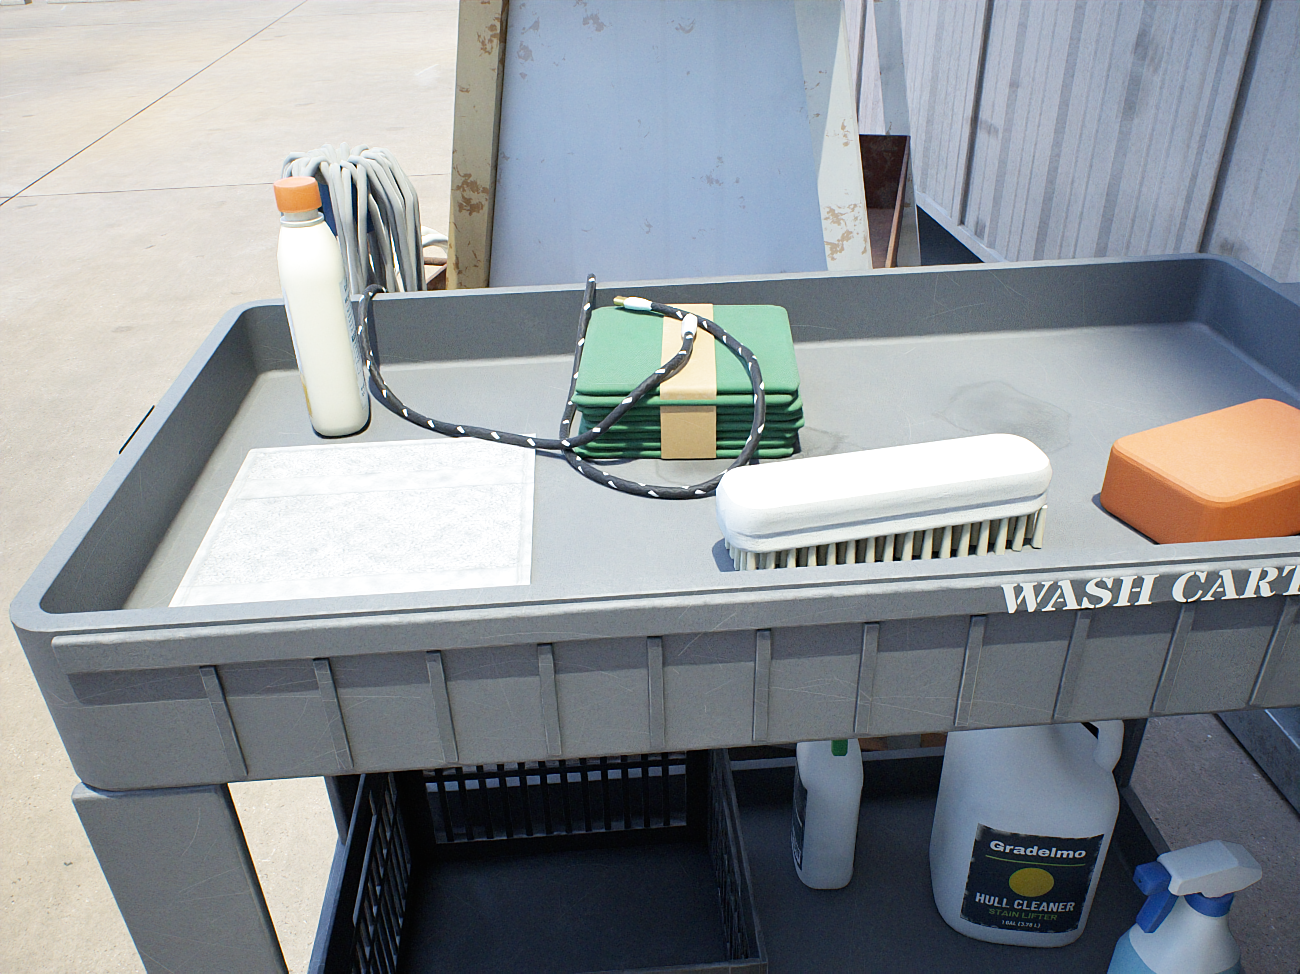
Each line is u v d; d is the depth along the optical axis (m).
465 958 1.091
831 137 0.996
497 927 1.121
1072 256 1.968
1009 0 2.149
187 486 0.749
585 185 1.095
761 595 0.537
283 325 0.912
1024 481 0.641
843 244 1.045
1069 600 0.550
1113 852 1.192
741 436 0.776
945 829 1.084
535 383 0.905
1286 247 1.391
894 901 1.144
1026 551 0.670
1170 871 0.836
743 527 0.620
